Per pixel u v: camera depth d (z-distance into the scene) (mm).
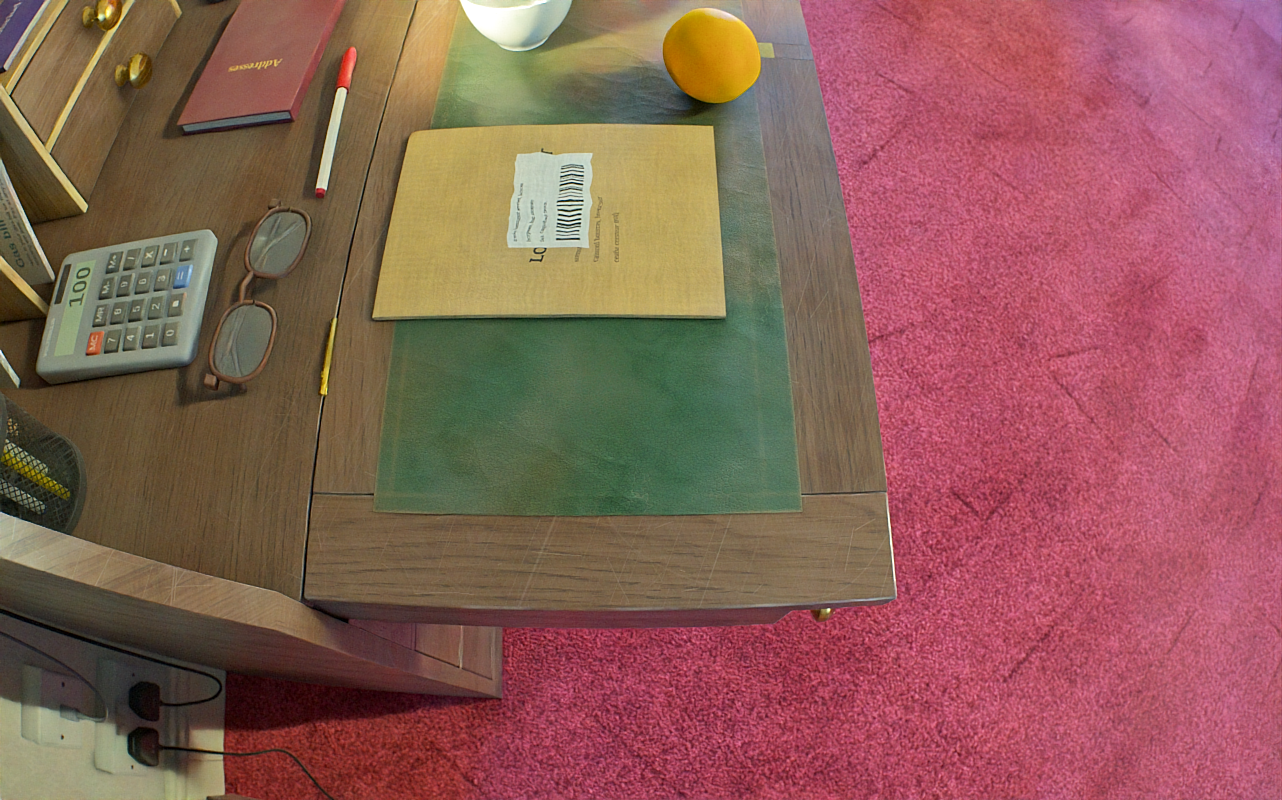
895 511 1183
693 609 392
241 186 490
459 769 1001
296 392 428
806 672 1080
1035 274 1380
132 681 742
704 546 404
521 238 470
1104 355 1316
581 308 451
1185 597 1127
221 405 423
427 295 452
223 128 511
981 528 1175
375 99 524
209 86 516
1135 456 1235
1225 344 1347
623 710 1050
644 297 456
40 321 441
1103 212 1461
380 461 414
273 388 429
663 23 563
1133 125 1593
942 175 1464
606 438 425
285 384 430
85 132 464
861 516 414
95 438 409
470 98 524
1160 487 1212
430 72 536
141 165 500
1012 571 1147
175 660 884
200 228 475
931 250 1386
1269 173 1595
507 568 395
